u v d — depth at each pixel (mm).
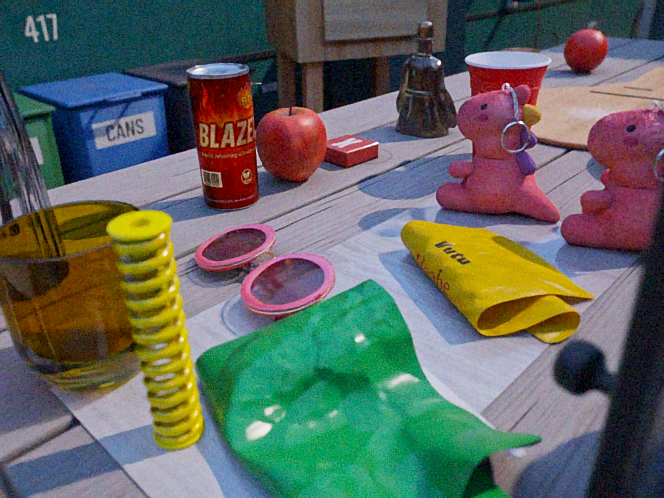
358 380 293
